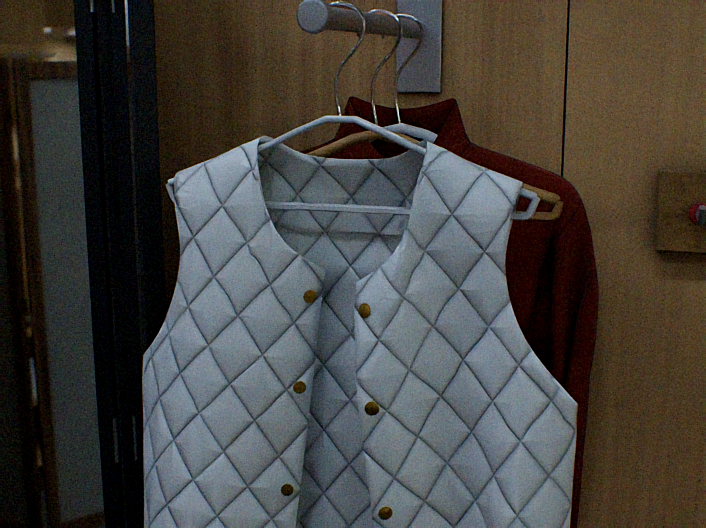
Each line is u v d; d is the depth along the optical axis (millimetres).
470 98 1230
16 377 1497
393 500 971
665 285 1203
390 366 933
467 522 985
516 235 1142
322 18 848
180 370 1020
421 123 1169
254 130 1330
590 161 1201
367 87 1269
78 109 1367
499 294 910
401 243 920
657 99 1161
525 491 926
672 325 1210
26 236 1438
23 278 1455
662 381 1228
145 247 1109
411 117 1171
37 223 1427
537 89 1203
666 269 1199
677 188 1156
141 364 1241
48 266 1436
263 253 979
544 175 1124
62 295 1439
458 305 933
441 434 972
